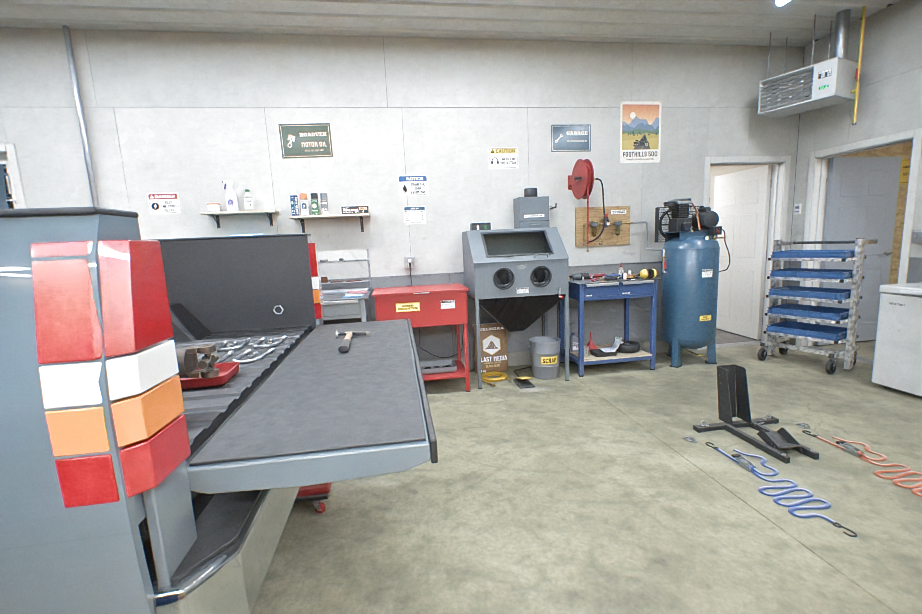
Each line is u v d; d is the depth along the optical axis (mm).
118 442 724
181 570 833
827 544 1874
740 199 5442
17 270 683
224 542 907
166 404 817
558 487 2389
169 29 3743
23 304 686
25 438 693
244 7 3456
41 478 706
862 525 1982
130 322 735
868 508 2098
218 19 3617
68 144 3779
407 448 977
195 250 2367
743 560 1804
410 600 1677
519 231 4123
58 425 696
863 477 2356
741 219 5448
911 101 3773
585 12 3768
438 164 4281
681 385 3887
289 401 1272
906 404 3271
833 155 4532
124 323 729
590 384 4018
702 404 3441
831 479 2351
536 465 2630
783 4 3781
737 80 4629
